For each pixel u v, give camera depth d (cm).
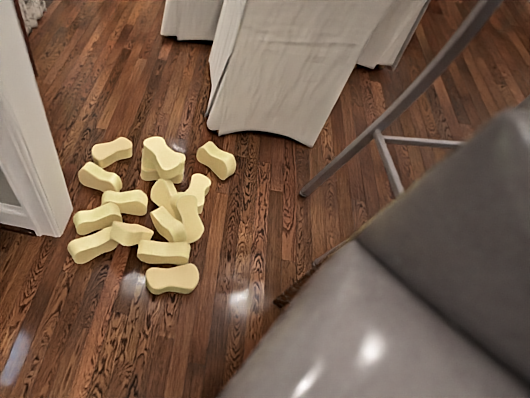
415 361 46.0
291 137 136.7
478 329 47.7
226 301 102.9
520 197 38.9
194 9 163.3
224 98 126.2
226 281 106.4
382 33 151.8
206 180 121.1
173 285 99.6
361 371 45.9
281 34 105.5
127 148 129.2
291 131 134.8
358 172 131.3
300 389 46.1
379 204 123.3
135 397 88.6
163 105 151.5
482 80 163.6
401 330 49.2
